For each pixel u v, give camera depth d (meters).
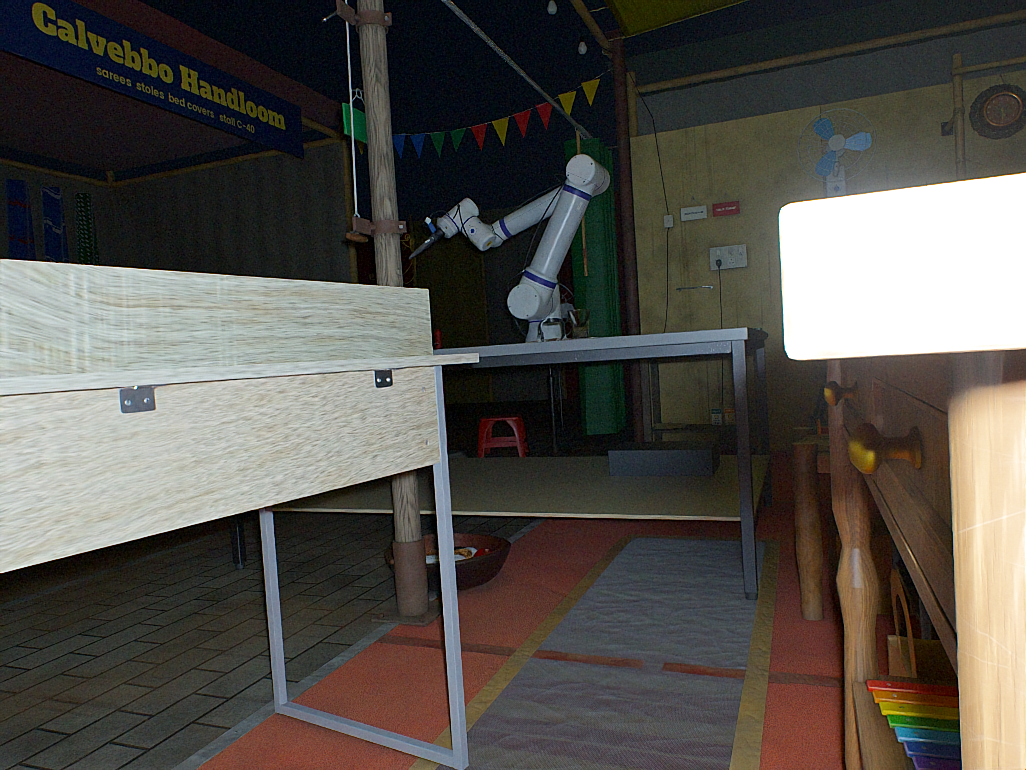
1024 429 0.129
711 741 1.337
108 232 6.853
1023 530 0.131
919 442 0.322
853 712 0.864
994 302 0.100
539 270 3.210
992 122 3.910
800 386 4.740
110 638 2.079
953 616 0.239
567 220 3.153
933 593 0.281
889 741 0.730
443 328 12.542
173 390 0.849
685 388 5.011
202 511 0.875
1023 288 0.098
